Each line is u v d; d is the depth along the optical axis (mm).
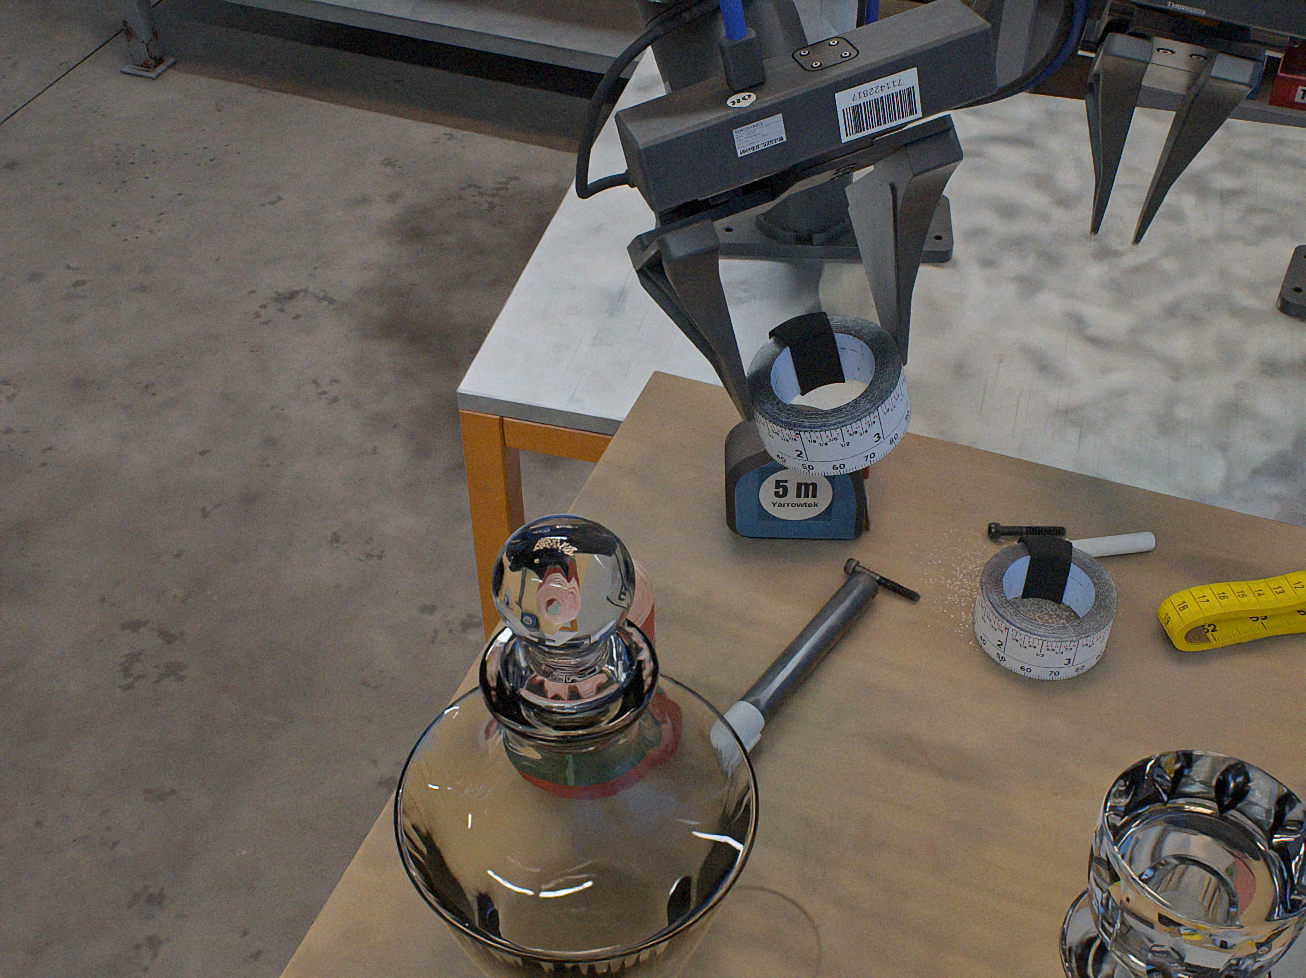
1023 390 988
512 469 1044
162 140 2693
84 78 2845
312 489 2076
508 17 2574
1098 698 766
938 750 745
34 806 1723
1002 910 683
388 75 2844
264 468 2106
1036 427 963
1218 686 771
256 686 1840
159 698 1828
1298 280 1051
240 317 2340
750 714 740
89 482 2089
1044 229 1112
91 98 2794
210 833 1696
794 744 748
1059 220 1120
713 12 596
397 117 2741
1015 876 696
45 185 2597
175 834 1696
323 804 1722
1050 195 1143
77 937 1608
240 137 2698
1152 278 1070
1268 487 924
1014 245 1099
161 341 2301
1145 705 763
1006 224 1117
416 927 680
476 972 664
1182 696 767
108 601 1937
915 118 541
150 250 2464
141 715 1811
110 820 1709
